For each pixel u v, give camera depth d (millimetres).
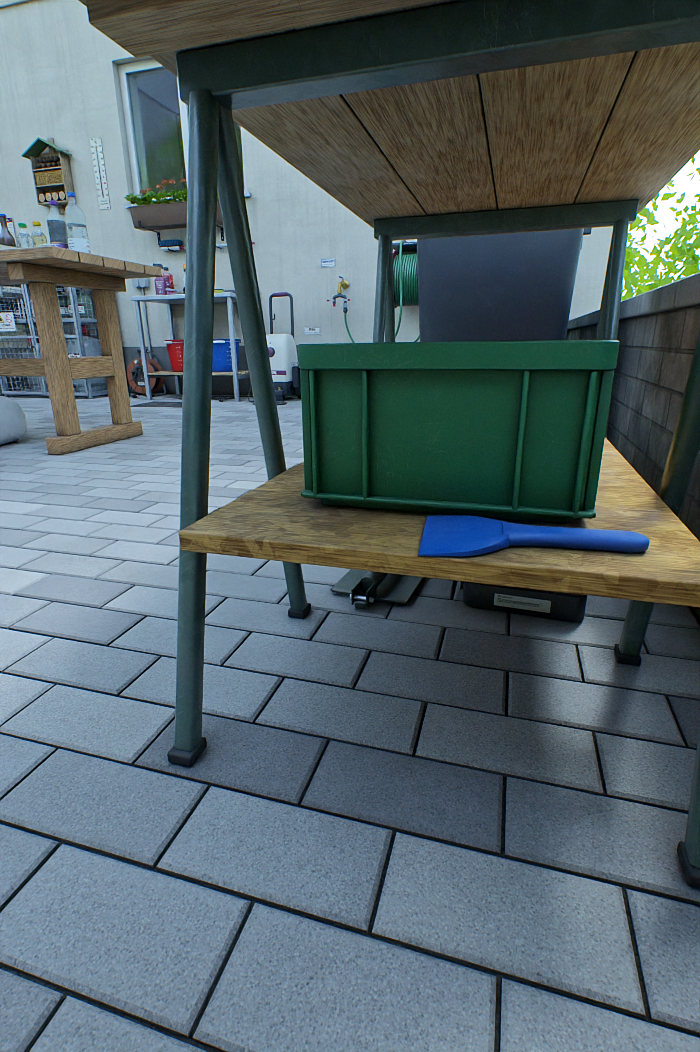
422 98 629
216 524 534
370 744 621
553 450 498
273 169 4093
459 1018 368
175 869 476
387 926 426
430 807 534
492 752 604
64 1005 377
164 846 498
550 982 389
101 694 713
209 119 525
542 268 1566
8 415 2478
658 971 394
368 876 466
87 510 1505
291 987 387
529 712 669
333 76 490
